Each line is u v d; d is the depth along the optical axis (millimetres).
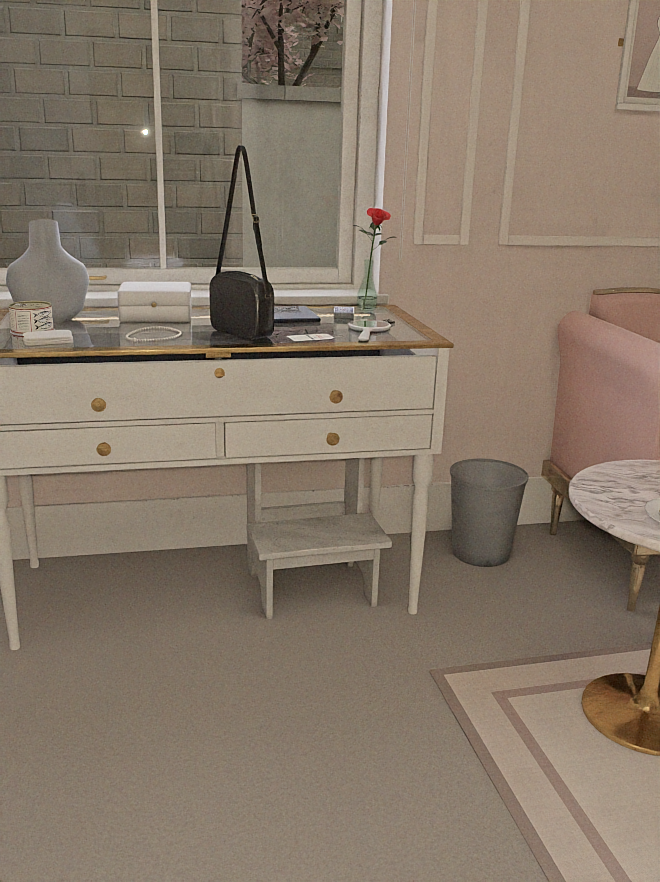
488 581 2577
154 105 2377
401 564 2665
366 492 2793
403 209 2503
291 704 1985
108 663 2116
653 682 1931
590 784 1754
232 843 1585
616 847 1594
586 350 2509
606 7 2422
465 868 1545
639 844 1603
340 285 2646
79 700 1973
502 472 2754
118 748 1822
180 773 1757
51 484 2567
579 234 2650
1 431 1935
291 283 2641
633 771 1794
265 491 2729
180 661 2135
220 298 2105
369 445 2144
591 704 1986
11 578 2088
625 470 1945
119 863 1531
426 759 1820
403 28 2326
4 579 2078
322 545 2292
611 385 2413
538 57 2431
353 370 2064
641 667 2160
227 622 2314
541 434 2875
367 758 1818
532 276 2666
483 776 1775
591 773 1785
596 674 2126
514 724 1932
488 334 2703
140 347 1950
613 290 2618
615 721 1923
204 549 2721
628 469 1952
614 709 1959
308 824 1635
